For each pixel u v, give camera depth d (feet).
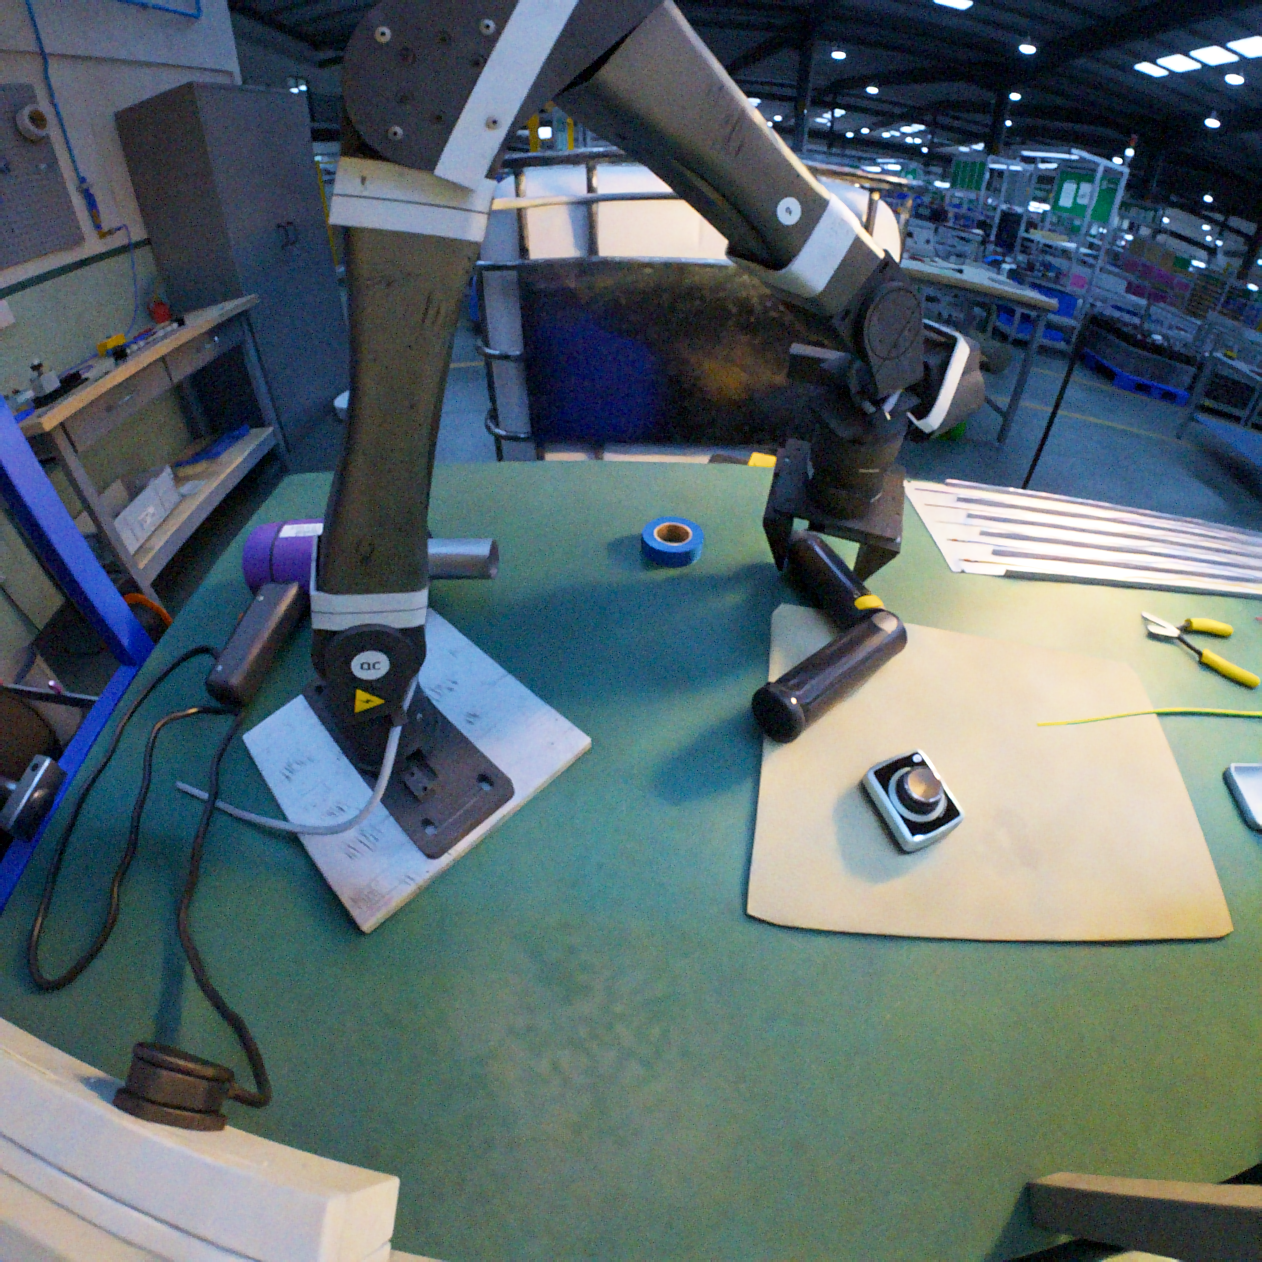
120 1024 0.747
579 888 1.061
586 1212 0.625
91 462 5.403
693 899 1.041
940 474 7.524
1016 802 1.127
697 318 3.541
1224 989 0.721
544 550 1.820
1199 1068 0.628
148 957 0.860
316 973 0.898
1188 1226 0.298
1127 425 10.290
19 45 2.649
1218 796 1.061
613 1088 0.782
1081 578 1.715
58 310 4.382
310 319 8.112
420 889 1.035
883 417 1.003
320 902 1.006
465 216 0.546
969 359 1.035
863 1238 0.563
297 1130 0.679
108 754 1.201
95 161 4.180
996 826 1.090
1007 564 1.774
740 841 1.127
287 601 1.459
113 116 4.160
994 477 7.591
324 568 0.808
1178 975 0.772
